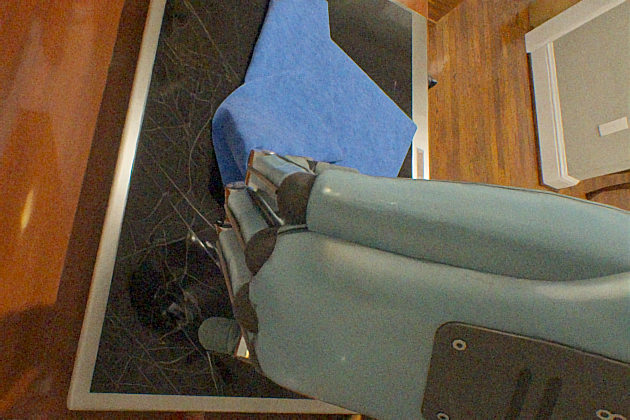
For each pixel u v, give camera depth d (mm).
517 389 79
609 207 77
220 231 177
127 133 266
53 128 278
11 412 236
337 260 96
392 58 401
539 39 2421
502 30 2400
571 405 74
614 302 70
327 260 97
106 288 241
